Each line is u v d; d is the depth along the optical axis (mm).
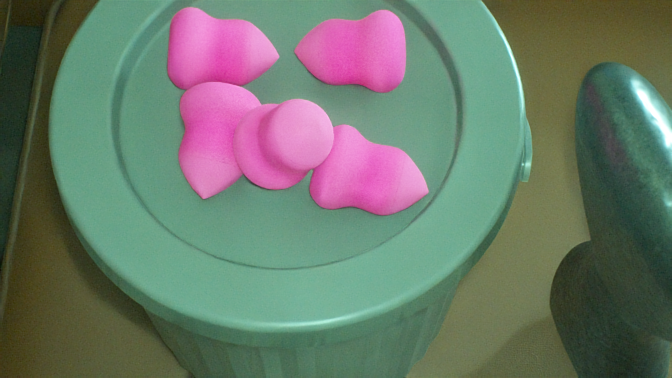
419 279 591
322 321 581
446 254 597
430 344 835
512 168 618
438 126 645
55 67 951
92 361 832
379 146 605
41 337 845
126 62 652
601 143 580
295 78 659
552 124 913
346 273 592
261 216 622
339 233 618
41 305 856
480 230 603
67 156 622
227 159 602
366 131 644
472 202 610
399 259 596
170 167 635
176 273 593
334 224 620
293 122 567
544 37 950
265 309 584
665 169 556
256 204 625
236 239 616
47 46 967
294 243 615
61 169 618
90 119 632
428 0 665
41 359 837
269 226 619
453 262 595
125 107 651
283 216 622
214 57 628
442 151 639
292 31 673
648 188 557
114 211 608
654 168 557
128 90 656
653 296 588
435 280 592
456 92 650
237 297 587
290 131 567
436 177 632
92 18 660
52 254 873
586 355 783
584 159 611
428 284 591
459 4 664
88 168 619
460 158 621
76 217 607
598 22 958
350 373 715
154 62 664
